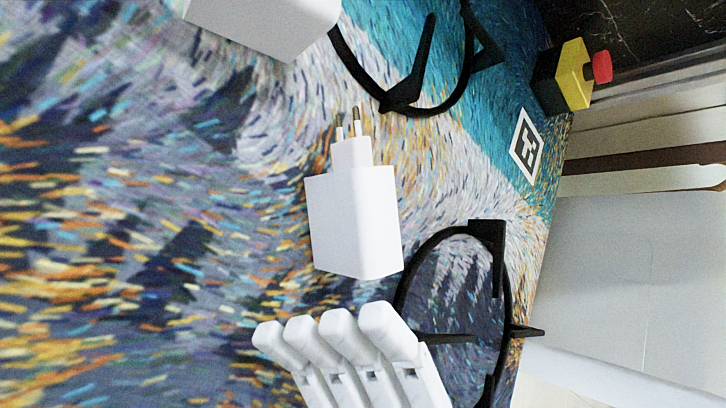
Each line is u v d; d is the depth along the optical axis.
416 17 0.297
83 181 0.146
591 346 0.614
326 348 0.147
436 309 0.303
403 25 0.285
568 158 0.954
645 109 0.726
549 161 0.480
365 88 0.253
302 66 0.220
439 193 0.311
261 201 0.199
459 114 0.336
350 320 0.135
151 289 0.161
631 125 0.770
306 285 0.217
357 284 0.244
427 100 0.303
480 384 0.346
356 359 0.142
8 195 0.131
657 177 1.109
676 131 0.744
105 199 0.151
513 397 1.820
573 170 1.029
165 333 0.165
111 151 0.153
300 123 0.217
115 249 0.153
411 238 0.284
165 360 0.164
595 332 0.622
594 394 1.061
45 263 0.138
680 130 0.738
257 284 0.196
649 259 0.624
